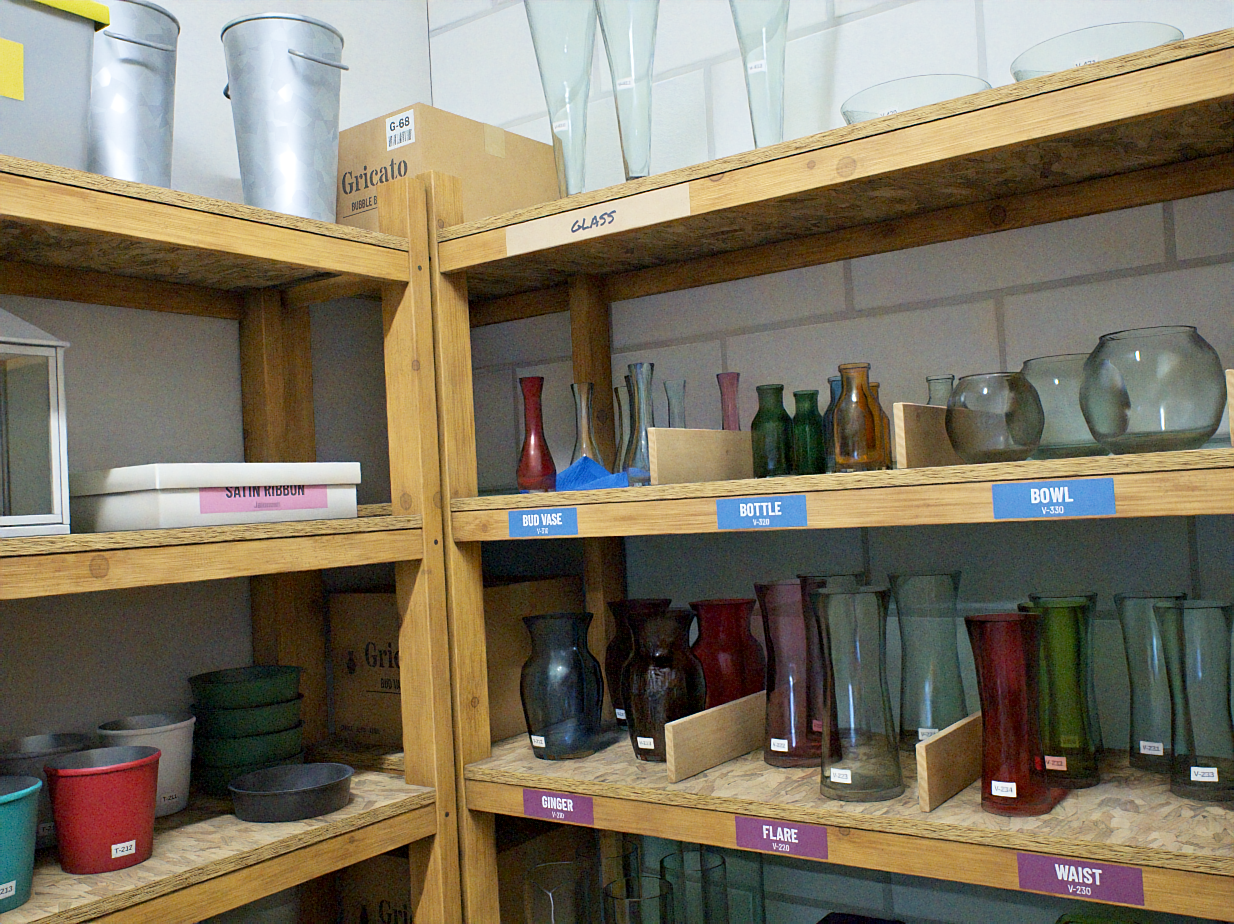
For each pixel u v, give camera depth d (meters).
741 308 1.858
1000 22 1.615
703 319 1.900
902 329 1.699
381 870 1.813
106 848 1.287
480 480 2.189
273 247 1.439
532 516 1.566
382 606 1.813
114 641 1.654
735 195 1.381
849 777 1.334
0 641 1.525
